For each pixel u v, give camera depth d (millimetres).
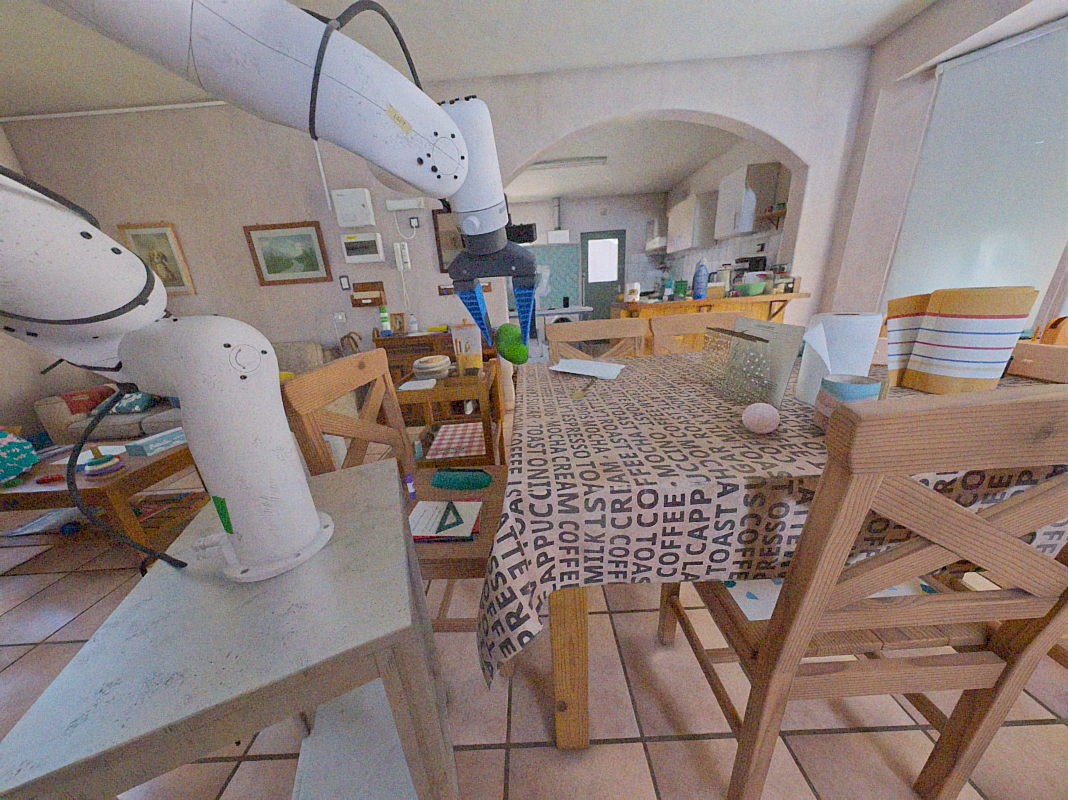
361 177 2549
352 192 2510
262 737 861
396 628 331
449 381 1236
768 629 533
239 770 803
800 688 555
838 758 754
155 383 352
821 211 2638
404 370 2692
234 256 2722
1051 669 890
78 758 250
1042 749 747
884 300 2473
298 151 2494
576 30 1995
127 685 297
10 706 973
